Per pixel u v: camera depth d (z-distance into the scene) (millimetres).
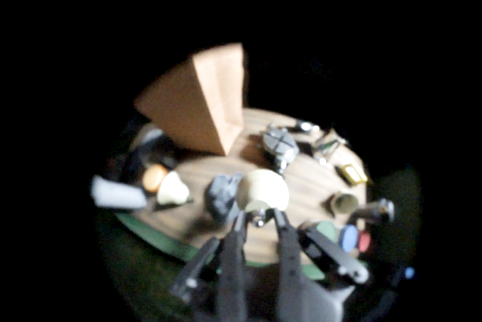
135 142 221
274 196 118
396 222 211
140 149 228
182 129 152
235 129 258
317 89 992
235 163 279
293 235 67
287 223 87
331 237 214
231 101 143
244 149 284
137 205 208
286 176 292
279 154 237
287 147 229
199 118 121
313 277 205
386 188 299
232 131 250
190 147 252
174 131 161
